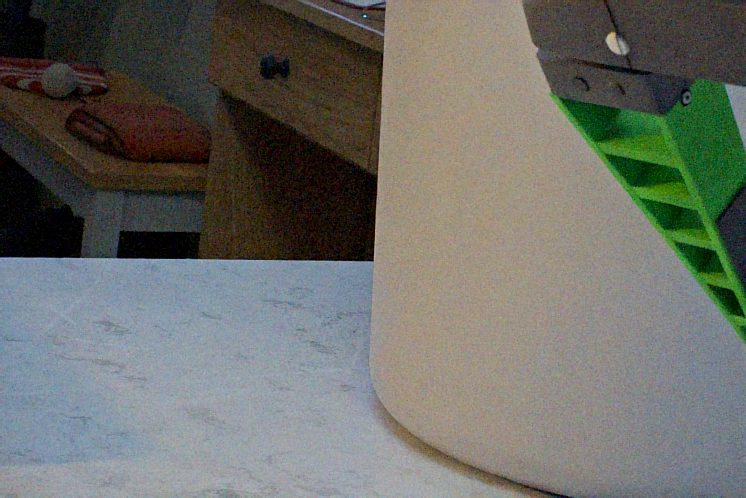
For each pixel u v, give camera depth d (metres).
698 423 0.863
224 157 2.781
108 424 0.907
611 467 0.868
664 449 0.865
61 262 1.166
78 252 3.589
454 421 0.896
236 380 0.993
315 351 1.059
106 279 1.143
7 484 0.822
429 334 0.902
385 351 0.939
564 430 0.869
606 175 0.837
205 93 3.613
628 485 0.870
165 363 1.005
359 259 2.913
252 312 1.116
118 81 3.829
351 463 0.899
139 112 3.263
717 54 0.429
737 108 0.824
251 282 1.178
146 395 0.953
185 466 0.868
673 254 0.841
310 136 2.447
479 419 0.887
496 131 0.857
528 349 0.867
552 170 0.846
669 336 0.851
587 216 0.844
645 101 0.467
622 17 0.441
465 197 0.874
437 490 0.880
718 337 0.853
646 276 0.845
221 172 2.784
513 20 0.843
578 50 0.460
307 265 1.235
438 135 0.883
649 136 0.487
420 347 0.908
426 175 0.893
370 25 2.299
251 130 2.790
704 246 0.498
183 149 3.172
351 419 0.958
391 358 0.932
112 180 3.046
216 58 2.731
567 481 0.876
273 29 2.560
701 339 0.852
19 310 1.062
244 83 2.640
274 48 2.555
